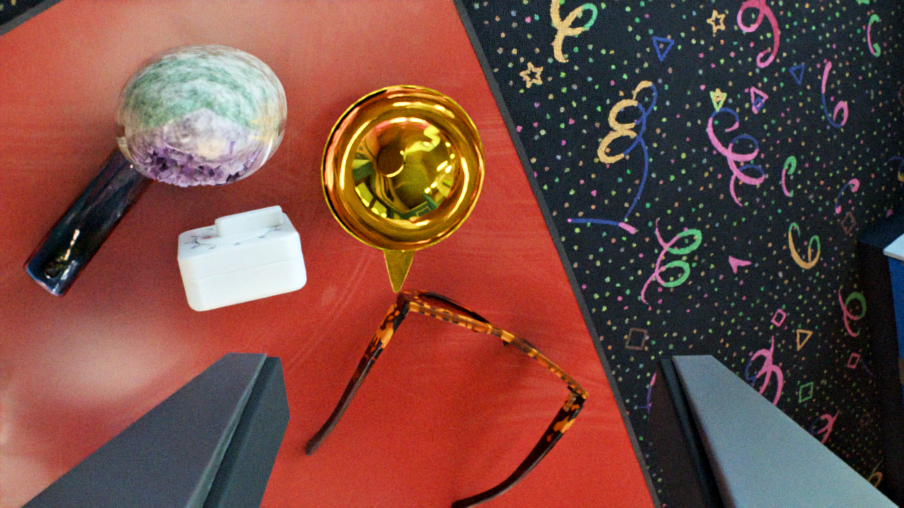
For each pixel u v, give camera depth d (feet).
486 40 4.006
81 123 1.299
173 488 0.234
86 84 1.284
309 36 1.399
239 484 0.257
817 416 5.739
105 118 1.313
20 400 1.387
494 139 1.578
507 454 1.804
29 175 1.290
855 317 5.585
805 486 0.227
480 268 1.647
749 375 5.319
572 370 1.800
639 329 4.853
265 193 1.452
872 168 5.235
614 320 4.766
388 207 1.408
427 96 1.316
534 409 1.794
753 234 4.975
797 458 0.241
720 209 4.821
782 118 4.809
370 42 1.440
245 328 1.510
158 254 1.413
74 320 1.388
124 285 1.405
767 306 5.197
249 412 0.283
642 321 4.843
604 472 1.924
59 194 1.319
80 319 1.392
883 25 4.933
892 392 5.745
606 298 4.700
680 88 4.481
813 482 0.229
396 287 1.364
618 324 4.785
